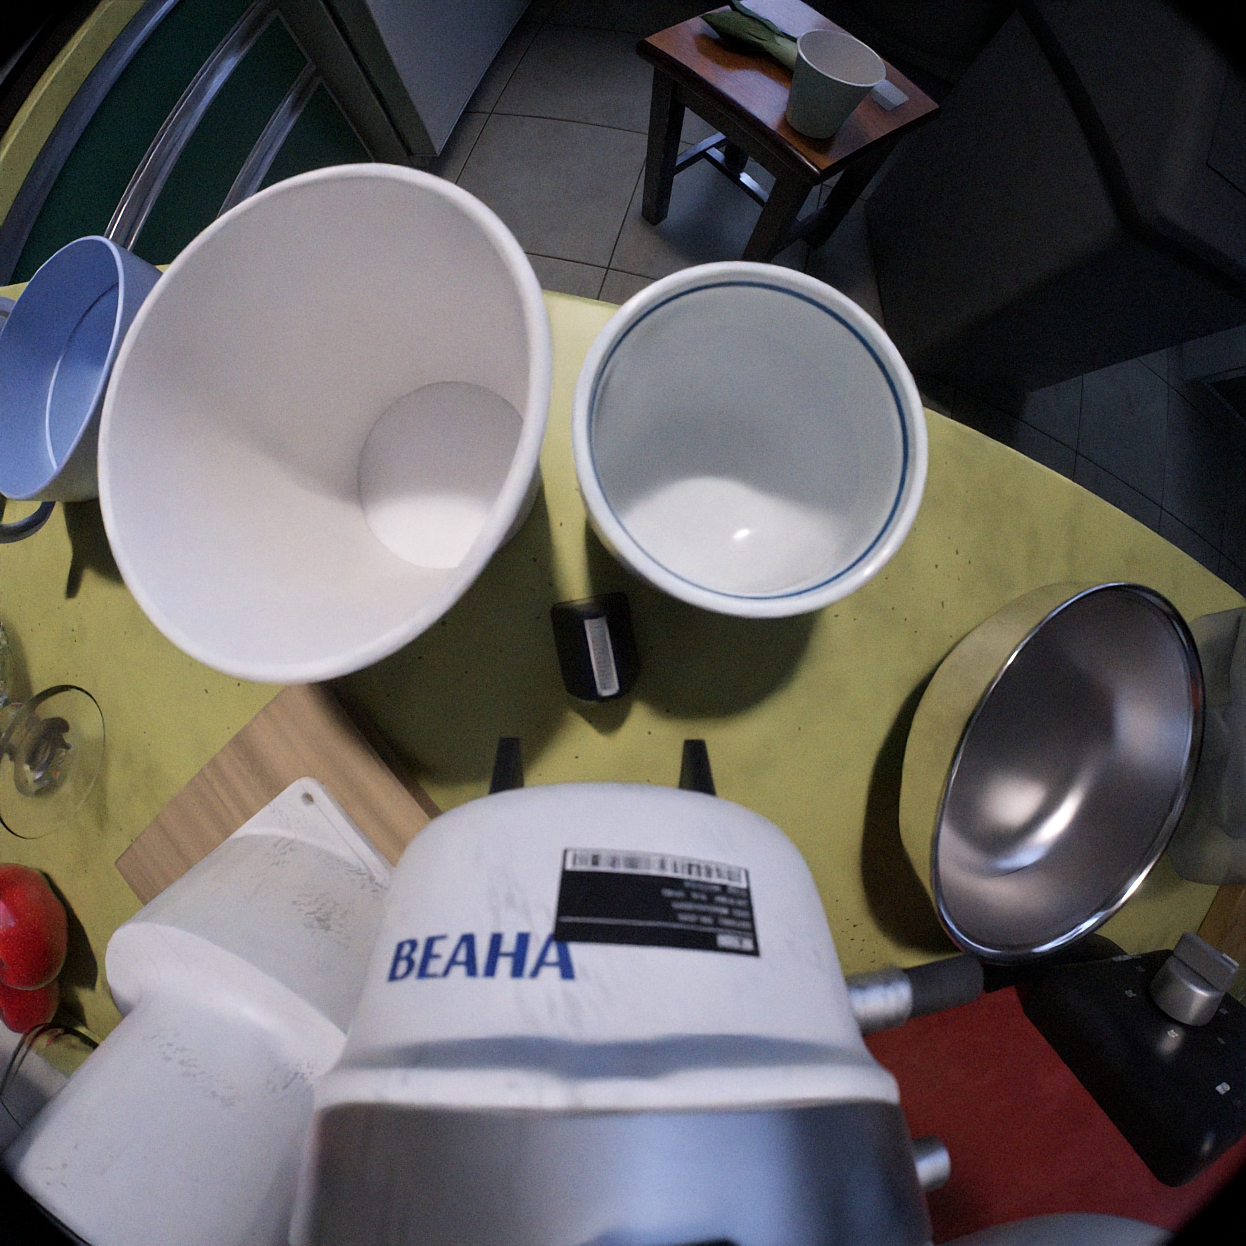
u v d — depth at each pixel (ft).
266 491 0.424
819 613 0.650
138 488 0.282
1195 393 2.974
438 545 0.589
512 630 0.648
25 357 0.438
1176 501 3.081
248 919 0.437
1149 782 0.549
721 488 0.599
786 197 1.815
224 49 1.054
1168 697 0.523
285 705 0.609
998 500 0.637
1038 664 0.643
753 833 0.280
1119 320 1.631
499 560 0.639
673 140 2.067
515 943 0.204
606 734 0.663
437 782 0.667
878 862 0.689
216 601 0.313
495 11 2.111
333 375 0.459
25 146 0.545
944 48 2.402
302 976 0.414
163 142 1.114
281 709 0.609
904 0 2.077
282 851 0.570
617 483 0.584
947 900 0.545
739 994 0.190
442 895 0.236
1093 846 0.591
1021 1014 0.517
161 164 1.204
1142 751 0.570
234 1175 0.226
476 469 0.581
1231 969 0.324
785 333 0.436
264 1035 0.375
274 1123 0.303
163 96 0.965
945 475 0.634
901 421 0.371
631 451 0.589
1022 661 0.642
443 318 0.422
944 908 0.491
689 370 0.555
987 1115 0.396
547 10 2.607
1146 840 0.520
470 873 0.242
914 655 0.658
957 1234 0.269
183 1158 0.205
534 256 2.887
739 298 0.380
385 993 0.199
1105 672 0.617
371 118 2.148
